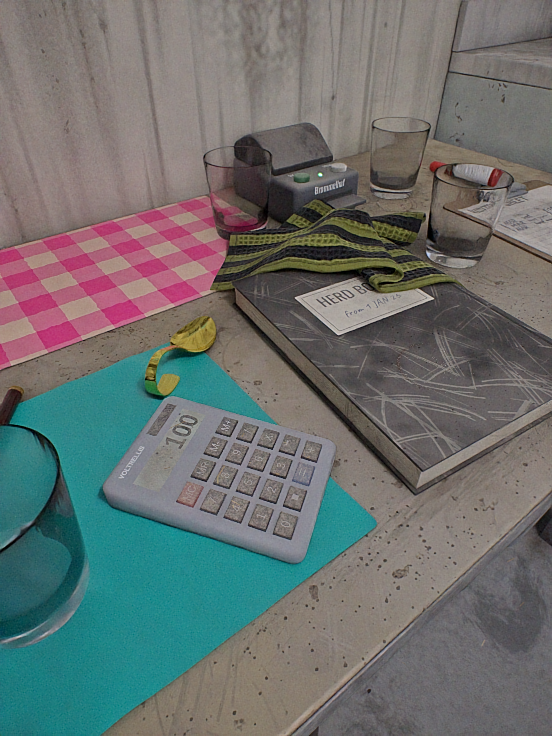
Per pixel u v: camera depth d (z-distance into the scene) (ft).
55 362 1.525
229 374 1.476
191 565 1.008
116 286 1.862
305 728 0.816
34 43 1.828
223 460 1.150
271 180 2.212
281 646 0.895
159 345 1.588
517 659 3.083
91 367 1.506
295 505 1.057
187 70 2.211
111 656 0.871
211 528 1.022
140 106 2.171
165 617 0.930
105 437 1.278
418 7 2.797
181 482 1.098
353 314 1.540
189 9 2.084
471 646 3.142
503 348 1.406
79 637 0.899
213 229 2.240
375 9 2.634
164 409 1.263
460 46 3.074
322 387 1.388
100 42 1.953
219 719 0.810
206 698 0.833
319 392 1.400
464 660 3.080
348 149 3.041
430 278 1.672
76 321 1.687
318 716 0.830
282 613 0.940
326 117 2.812
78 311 1.731
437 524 1.084
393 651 0.948
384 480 1.175
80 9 1.858
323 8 2.449
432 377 1.312
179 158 2.407
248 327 1.661
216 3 2.136
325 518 1.091
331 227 1.788
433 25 2.932
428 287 1.665
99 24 1.919
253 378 1.461
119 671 0.852
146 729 0.800
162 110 2.237
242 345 1.585
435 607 0.976
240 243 2.035
